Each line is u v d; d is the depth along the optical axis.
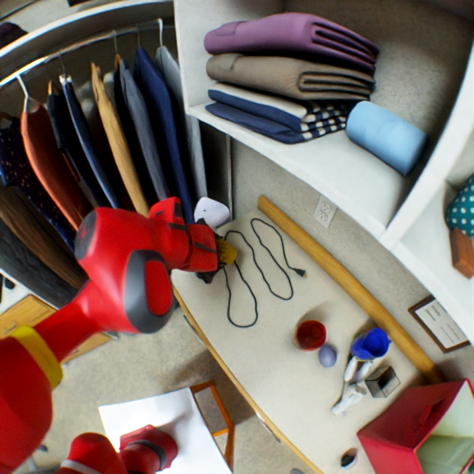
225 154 0.954
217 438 0.925
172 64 0.477
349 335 0.588
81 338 0.216
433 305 0.383
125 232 0.230
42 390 0.091
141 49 0.430
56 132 0.343
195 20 0.269
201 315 0.655
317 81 0.220
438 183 0.112
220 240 0.516
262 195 0.920
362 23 0.220
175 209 0.348
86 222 0.212
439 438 0.204
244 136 0.319
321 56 0.228
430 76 0.188
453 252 0.155
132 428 0.438
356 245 0.594
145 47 0.620
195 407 0.516
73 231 0.703
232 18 0.299
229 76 0.284
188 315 0.654
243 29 0.200
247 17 0.310
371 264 0.567
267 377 0.524
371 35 0.227
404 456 0.160
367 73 0.278
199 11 0.255
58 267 0.609
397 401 0.390
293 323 0.632
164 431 0.448
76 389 1.015
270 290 0.705
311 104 0.270
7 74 0.280
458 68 0.127
